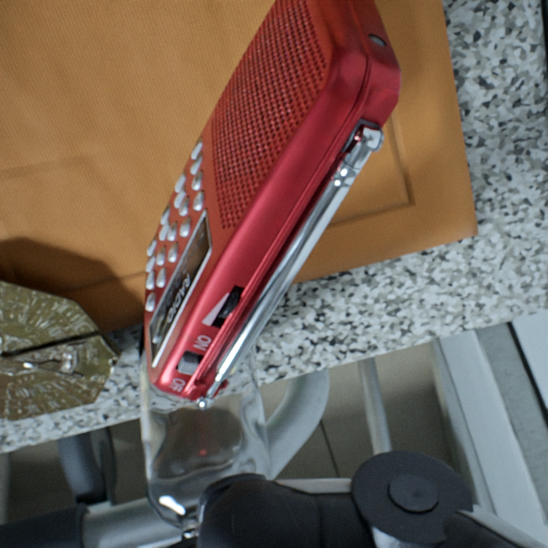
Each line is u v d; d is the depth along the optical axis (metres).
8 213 0.340
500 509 1.088
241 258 0.279
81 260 0.357
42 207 0.341
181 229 0.312
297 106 0.265
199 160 0.320
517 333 0.613
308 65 0.268
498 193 0.377
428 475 0.178
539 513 0.530
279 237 0.277
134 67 0.318
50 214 0.343
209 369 0.305
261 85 0.291
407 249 0.381
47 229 0.347
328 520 0.167
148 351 0.316
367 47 0.264
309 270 0.378
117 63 0.316
